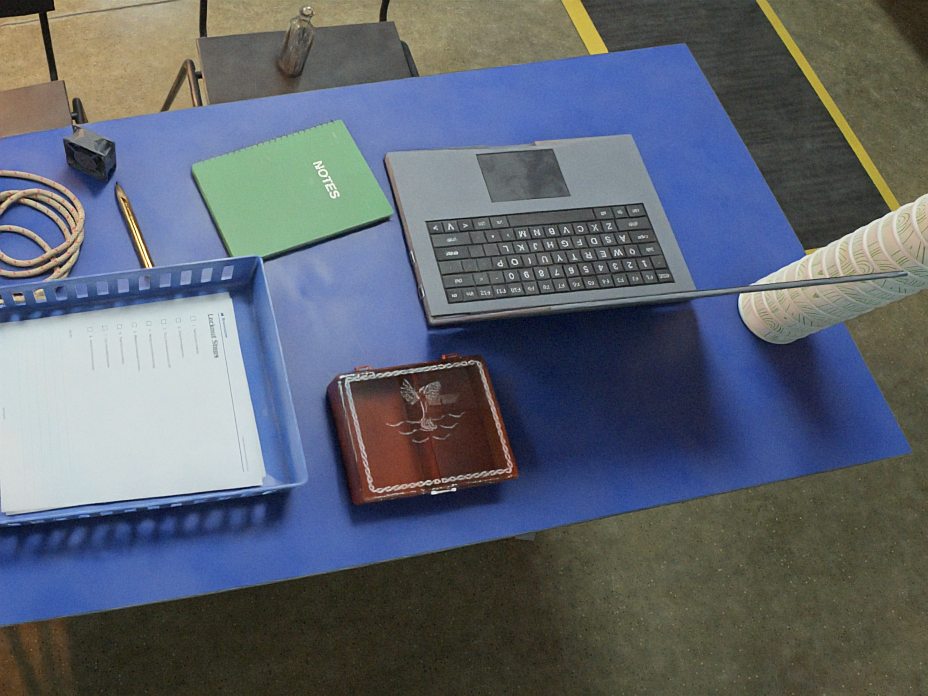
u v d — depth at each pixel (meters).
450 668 1.333
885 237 0.625
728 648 1.317
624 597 1.363
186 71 1.401
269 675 1.345
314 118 0.915
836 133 1.723
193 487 0.743
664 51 0.936
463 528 0.723
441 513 0.729
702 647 1.321
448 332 0.801
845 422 0.742
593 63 0.933
